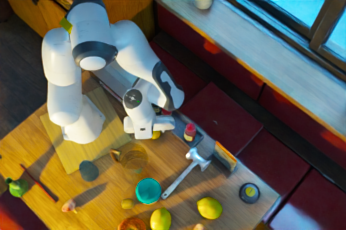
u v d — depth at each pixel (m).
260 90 1.846
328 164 1.882
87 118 1.485
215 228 1.487
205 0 1.609
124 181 1.563
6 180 1.445
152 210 1.514
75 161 1.581
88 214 1.507
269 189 1.551
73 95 1.289
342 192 1.821
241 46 1.577
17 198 1.787
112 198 1.534
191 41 1.982
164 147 1.625
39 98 2.505
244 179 1.568
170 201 1.530
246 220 1.500
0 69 2.596
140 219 1.500
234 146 1.862
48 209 1.514
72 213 1.508
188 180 1.566
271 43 1.584
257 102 2.009
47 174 1.574
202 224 1.493
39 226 1.734
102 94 1.711
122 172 1.578
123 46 1.094
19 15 2.638
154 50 2.152
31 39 2.700
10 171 1.578
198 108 1.946
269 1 1.576
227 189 1.551
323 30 1.420
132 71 1.204
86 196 1.536
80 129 1.521
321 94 1.485
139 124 1.437
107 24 1.074
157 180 1.565
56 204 1.523
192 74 2.087
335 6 1.307
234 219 1.501
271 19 1.594
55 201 1.521
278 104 1.807
